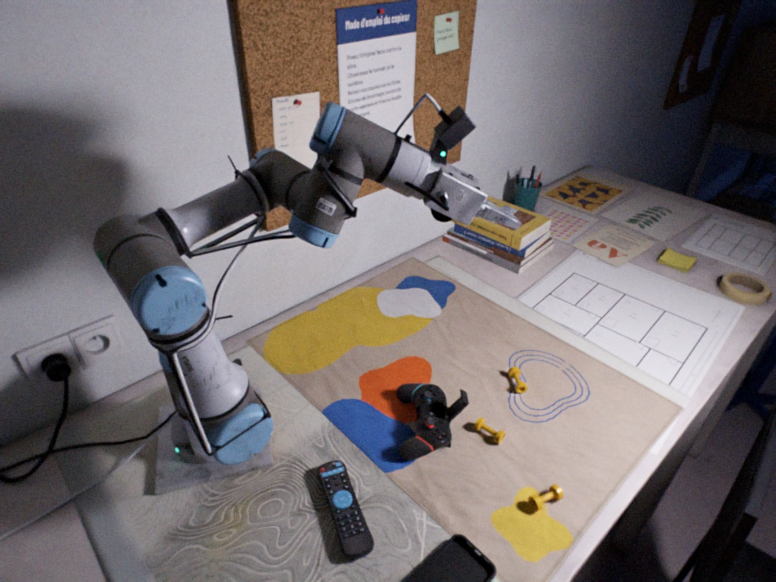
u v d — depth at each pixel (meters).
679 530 1.794
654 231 1.541
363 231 1.275
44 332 0.849
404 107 1.154
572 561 0.736
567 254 1.427
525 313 1.204
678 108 2.384
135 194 0.852
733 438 2.124
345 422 0.931
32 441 0.886
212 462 0.842
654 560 1.707
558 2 1.408
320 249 1.201
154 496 0.806
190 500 0.802
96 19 0.710
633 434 0.921
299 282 1.201
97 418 0.929
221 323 1.096
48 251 0.799
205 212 0.641
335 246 1.230
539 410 0.963
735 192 3.589
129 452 0.871
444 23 1.124
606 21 1.621
